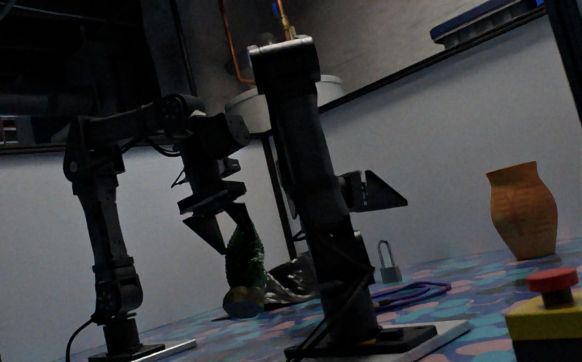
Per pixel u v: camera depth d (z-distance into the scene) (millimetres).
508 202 1217
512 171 1221
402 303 999
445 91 1594
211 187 966
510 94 1468
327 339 701
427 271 1439
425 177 1665
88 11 3132
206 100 2845
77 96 3227
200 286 1785
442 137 1614
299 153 730
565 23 399
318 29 2890
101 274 1094
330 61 2855
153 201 1745
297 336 947
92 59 3335
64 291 1503
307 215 693
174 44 2988
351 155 1847
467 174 1572
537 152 1435
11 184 1478
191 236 1806
